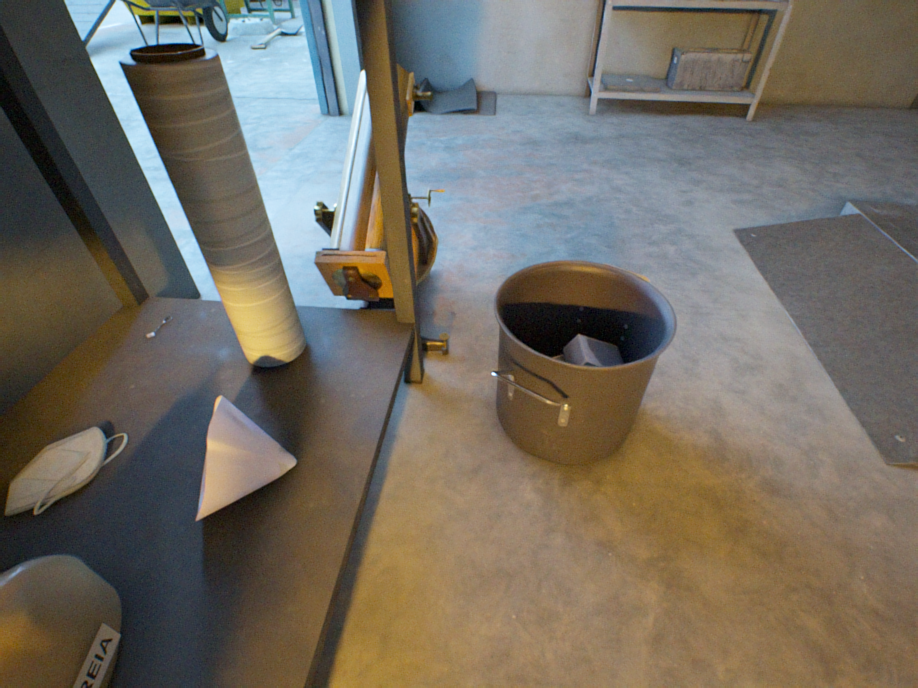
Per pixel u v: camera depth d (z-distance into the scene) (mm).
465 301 1334
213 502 611
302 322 971
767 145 2359
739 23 2703
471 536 820
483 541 813
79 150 941
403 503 866
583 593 750
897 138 2466
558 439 873
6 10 779
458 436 981
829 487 897
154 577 588
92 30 3934
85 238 902
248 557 608
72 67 912
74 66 916
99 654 475
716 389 1087
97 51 4102
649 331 906
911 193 1934
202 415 784
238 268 719
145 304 1015
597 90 2637
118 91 3068
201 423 771
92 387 830
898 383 1064
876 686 660
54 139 798
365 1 609
